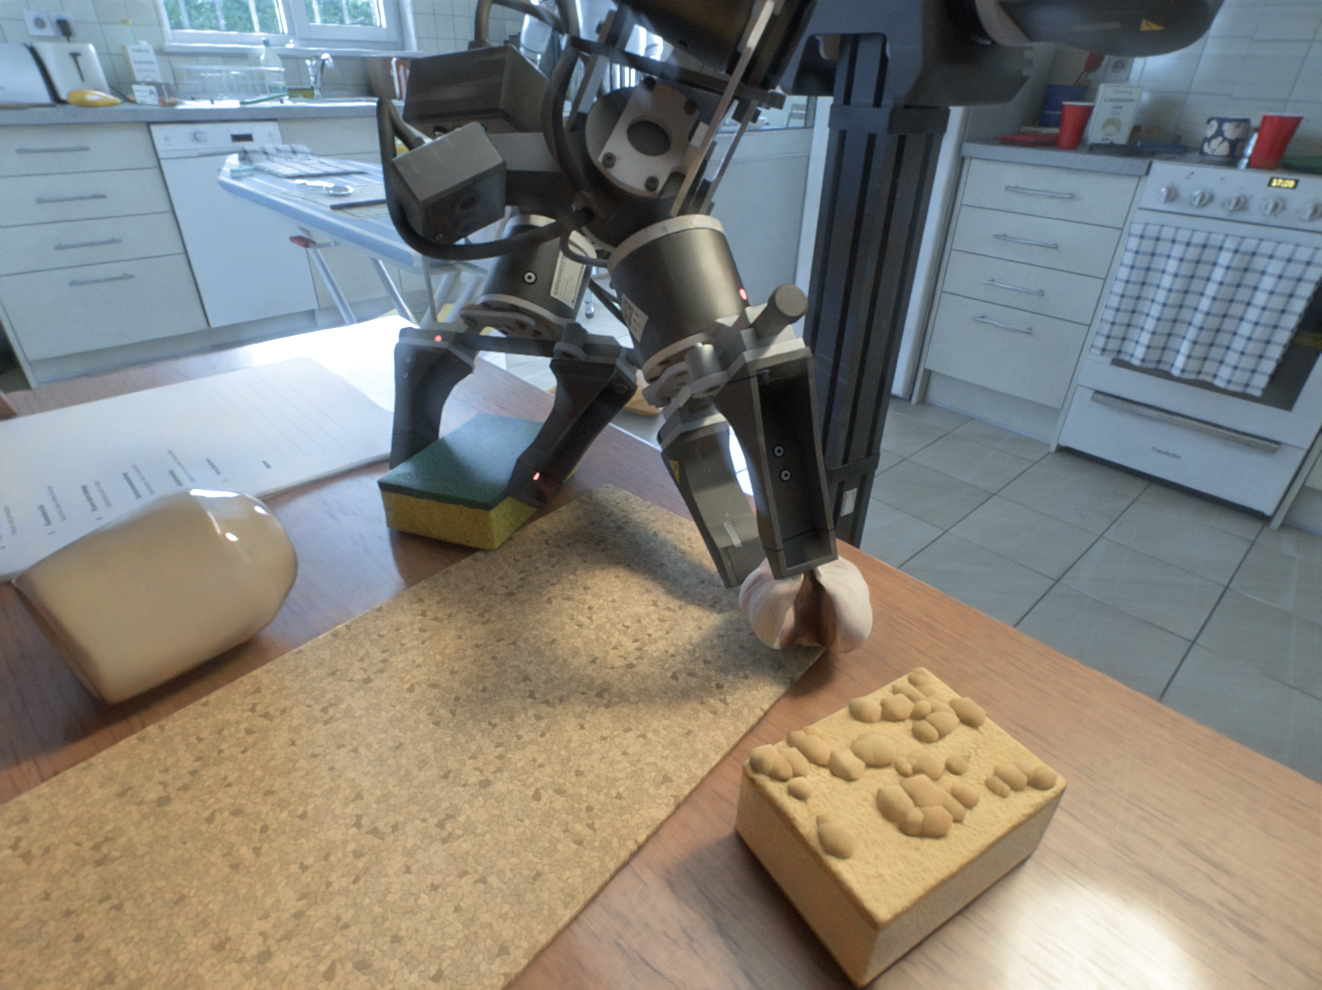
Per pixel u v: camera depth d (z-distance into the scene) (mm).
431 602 343
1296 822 257
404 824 244
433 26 3651
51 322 2628
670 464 374
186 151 2694
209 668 306
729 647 322
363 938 212
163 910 217
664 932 219
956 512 2107
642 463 472
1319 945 221
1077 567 1888
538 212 431
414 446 416
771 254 3292
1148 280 2013
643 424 2555
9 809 244
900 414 2695
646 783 260
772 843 226
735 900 228
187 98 3036
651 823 247
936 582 1816
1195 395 2072
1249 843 250
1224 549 1980
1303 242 1798
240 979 202
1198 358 1975
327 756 266
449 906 221
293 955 208
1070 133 2145
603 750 272
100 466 443
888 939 197
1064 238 2207
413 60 362
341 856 233
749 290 3275
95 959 205
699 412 351
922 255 2478
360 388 564
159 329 2867
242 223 2914
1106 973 212
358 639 320
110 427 488
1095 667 1572
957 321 2536
